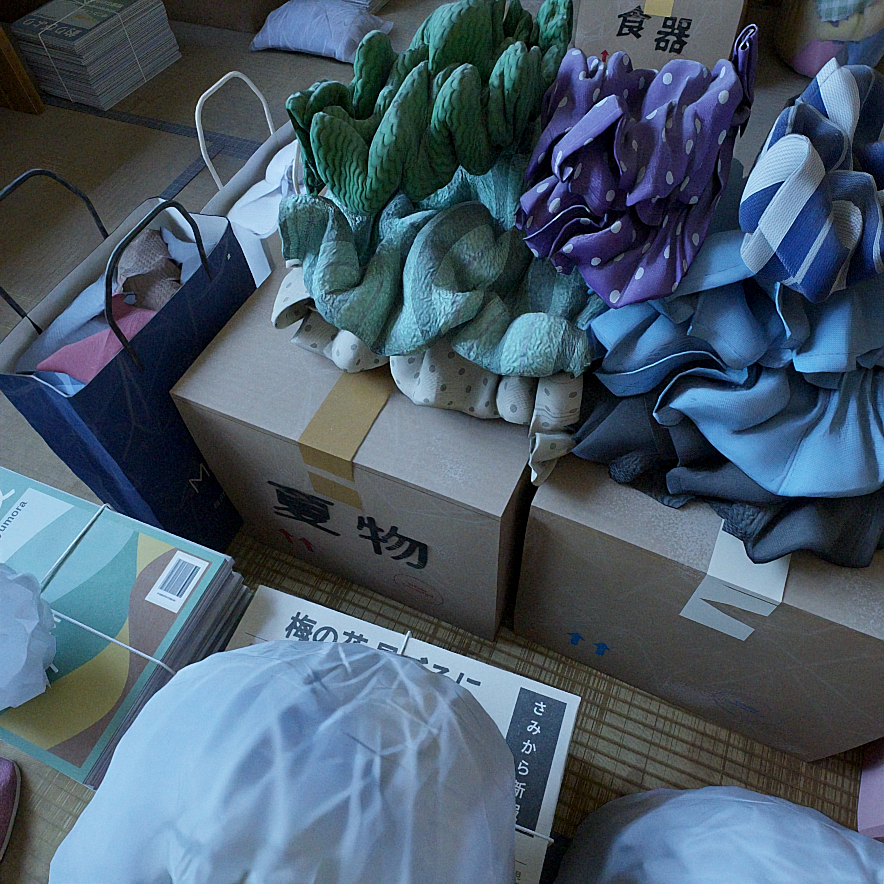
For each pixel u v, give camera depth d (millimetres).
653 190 405
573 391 485
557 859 638
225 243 654
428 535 584
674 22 1261
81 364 587
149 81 1489
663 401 462
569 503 514
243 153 1316
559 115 450
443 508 537
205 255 621
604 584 557
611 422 483
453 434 555
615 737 695
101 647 507
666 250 434
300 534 731
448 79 429
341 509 627
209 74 1494
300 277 594
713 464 494
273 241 745
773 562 478
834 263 354
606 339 452
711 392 440
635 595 547
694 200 440
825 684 519
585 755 687
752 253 385
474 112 434
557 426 505
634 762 681
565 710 504
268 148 848
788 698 568
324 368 602
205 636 549
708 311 445
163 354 614
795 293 443
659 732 696
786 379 449
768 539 463
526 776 481
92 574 542
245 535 847
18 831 673
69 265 1154
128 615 521
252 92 1442
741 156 1235
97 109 1433
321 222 491
